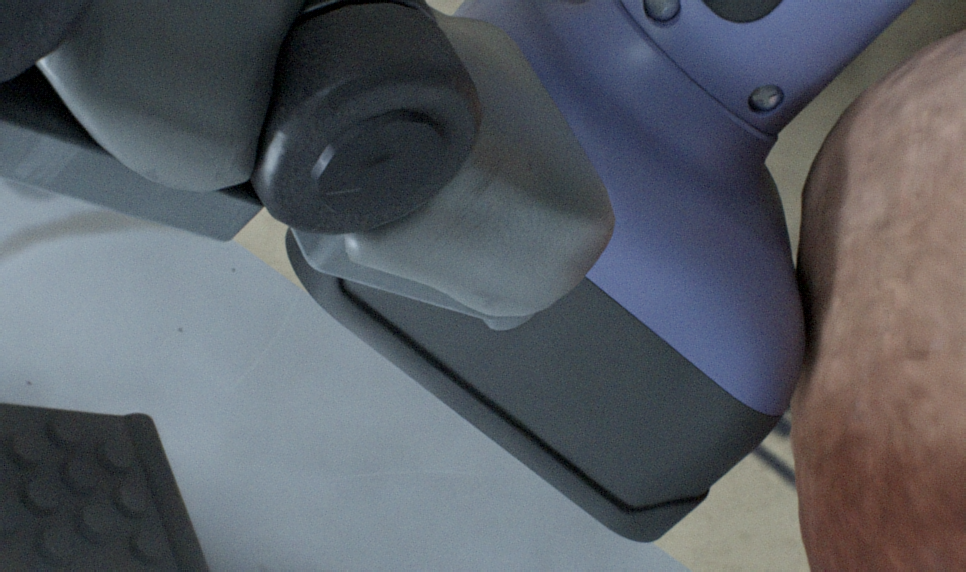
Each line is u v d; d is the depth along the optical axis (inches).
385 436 13.98
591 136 7.89
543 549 15.02
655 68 8.25
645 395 8.41
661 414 8.46
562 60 8.10
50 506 4.05
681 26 8.16
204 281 12.77
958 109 7.27
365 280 3.30
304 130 2.71
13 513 3.93
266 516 14.62
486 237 3.33
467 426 13.92
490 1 8.63
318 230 2.99
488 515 14.69
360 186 2.89
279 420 13.82
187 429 13.86
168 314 12.99
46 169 2.53
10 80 2.48
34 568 3.89
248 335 13.16
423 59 2.74
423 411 13.79
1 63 2.23
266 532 14.77
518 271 3.47
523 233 3.39
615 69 8.28
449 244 3.27
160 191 2.72
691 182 8.18
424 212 3.14
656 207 7.98
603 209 3.51
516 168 3.28
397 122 2.77
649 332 8.21
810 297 9.00
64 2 2.19
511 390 8.50
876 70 11.57
